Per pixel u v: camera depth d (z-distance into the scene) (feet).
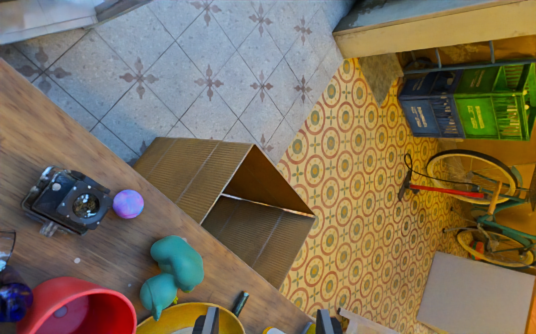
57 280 1.341
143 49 4.081
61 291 1.212
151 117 4.220
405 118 8.796
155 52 4.184
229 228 4.458
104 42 3.782
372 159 7.864
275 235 3.990
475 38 5.197
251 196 4.399
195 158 3.465
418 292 10.349
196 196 3.053
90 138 1.444
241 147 3.165
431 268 10.830
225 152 3.252
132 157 4.104
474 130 8.014
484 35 5.097
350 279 7.668
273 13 5.429
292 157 6.021
